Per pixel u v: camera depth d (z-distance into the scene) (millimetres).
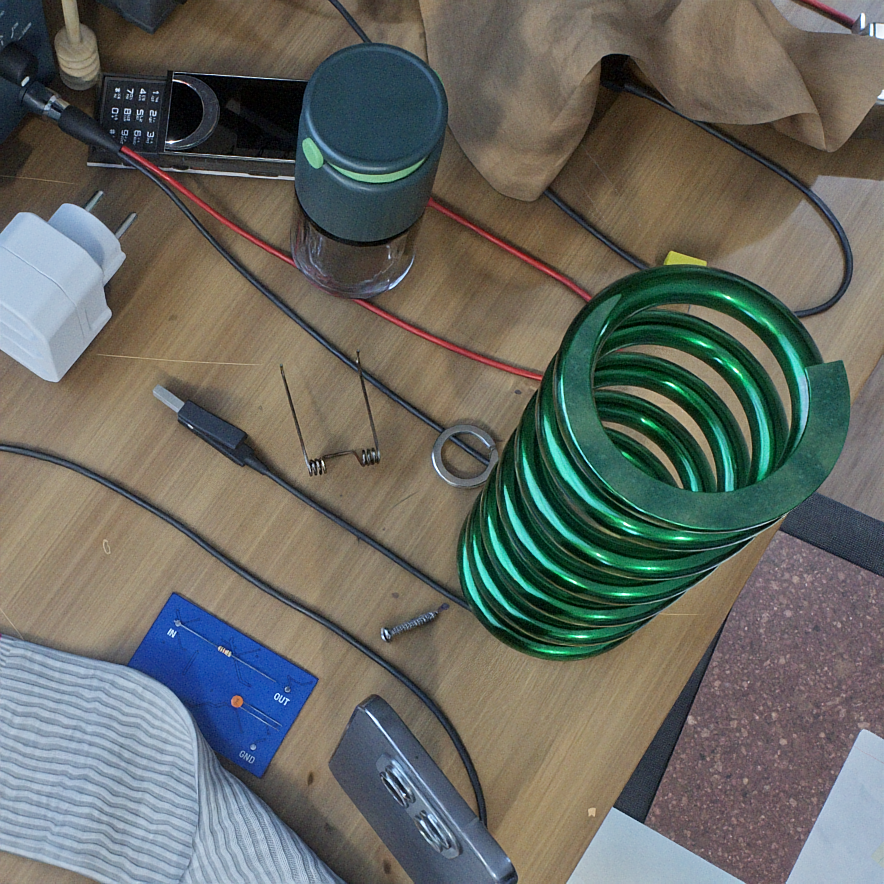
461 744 592
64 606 611
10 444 630
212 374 639
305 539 619
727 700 870
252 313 647
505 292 650
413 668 604
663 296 433
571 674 603
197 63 682
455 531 620
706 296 435
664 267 434
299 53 683
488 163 659
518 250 652
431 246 656
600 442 417
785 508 411
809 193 660
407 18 689
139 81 668
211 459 628
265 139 651
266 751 593
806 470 414
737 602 886
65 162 668
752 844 847
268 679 601
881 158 668
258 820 566
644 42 591
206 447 630
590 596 498
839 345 643
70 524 620
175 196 644
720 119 611
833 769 859
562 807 588
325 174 554
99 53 683
